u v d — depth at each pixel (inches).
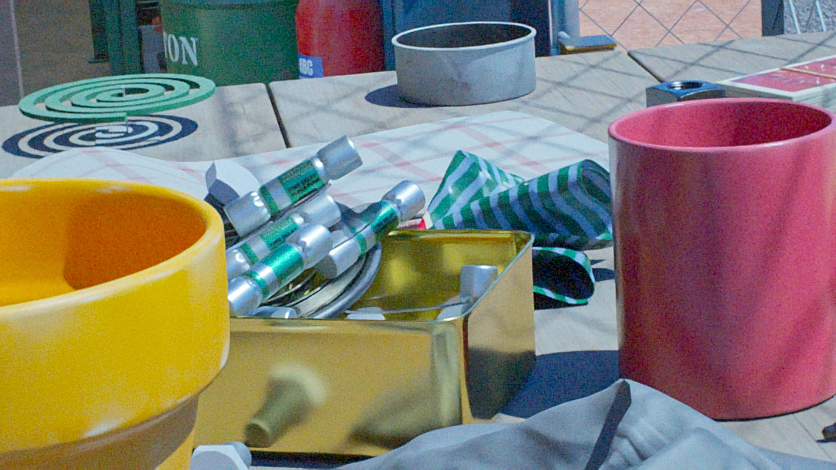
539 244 38.78
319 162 34.03
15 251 26.87
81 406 22.29
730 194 31.32
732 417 32.16
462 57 53.03
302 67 162.38
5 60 89.10
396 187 34.72
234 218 33.85
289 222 33.90
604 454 26.92
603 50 95.48
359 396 31.23
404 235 35.18
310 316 33.13
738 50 57.51
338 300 33.38
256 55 169.12
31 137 53.28
